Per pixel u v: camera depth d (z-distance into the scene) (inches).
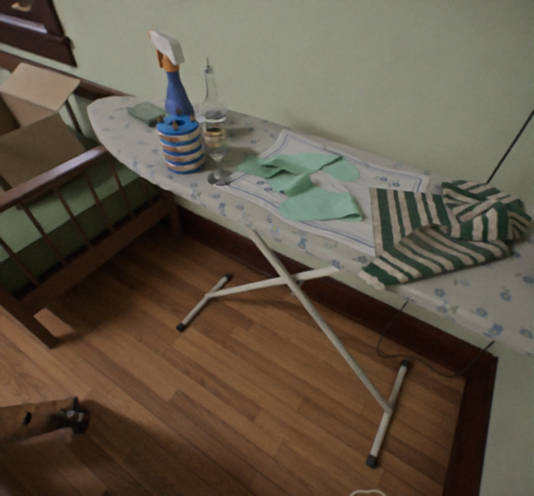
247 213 24.07
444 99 28.87
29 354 50.48
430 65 27.84
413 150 33.18
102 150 44.88
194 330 54.17
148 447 42.44
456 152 31.12
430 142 31.81
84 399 46.23
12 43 58.84
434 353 50.58
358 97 32.77
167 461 41.45
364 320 54.91
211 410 45.76
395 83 30.16
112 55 47.95
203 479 40.28
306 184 25.91
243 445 42.93
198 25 37.26
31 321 46.02
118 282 60.42
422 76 28.66
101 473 40.37
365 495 39.68
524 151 28.13
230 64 38.26
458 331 45.85
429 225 22.56
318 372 49.95
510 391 37.59
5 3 57.05
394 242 22.15
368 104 32.68
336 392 47.98
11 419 32.43
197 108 35.90
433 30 26.24
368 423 45.23
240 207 24.50
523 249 22.37
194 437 43.39
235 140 31.35
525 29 23.42
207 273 62.53
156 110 33.64
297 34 32.07
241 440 43.32
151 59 44.36
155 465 41.12
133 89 50.23
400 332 51.79
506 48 24.60
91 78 54.11
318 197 25.31
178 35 39.57
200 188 25.96
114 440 42.86
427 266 20.19
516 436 32.54
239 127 33.18
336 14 29.18
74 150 47.32
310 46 32.13
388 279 19.73
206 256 65.51
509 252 22.13
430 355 51.42
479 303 19.16
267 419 45.18
